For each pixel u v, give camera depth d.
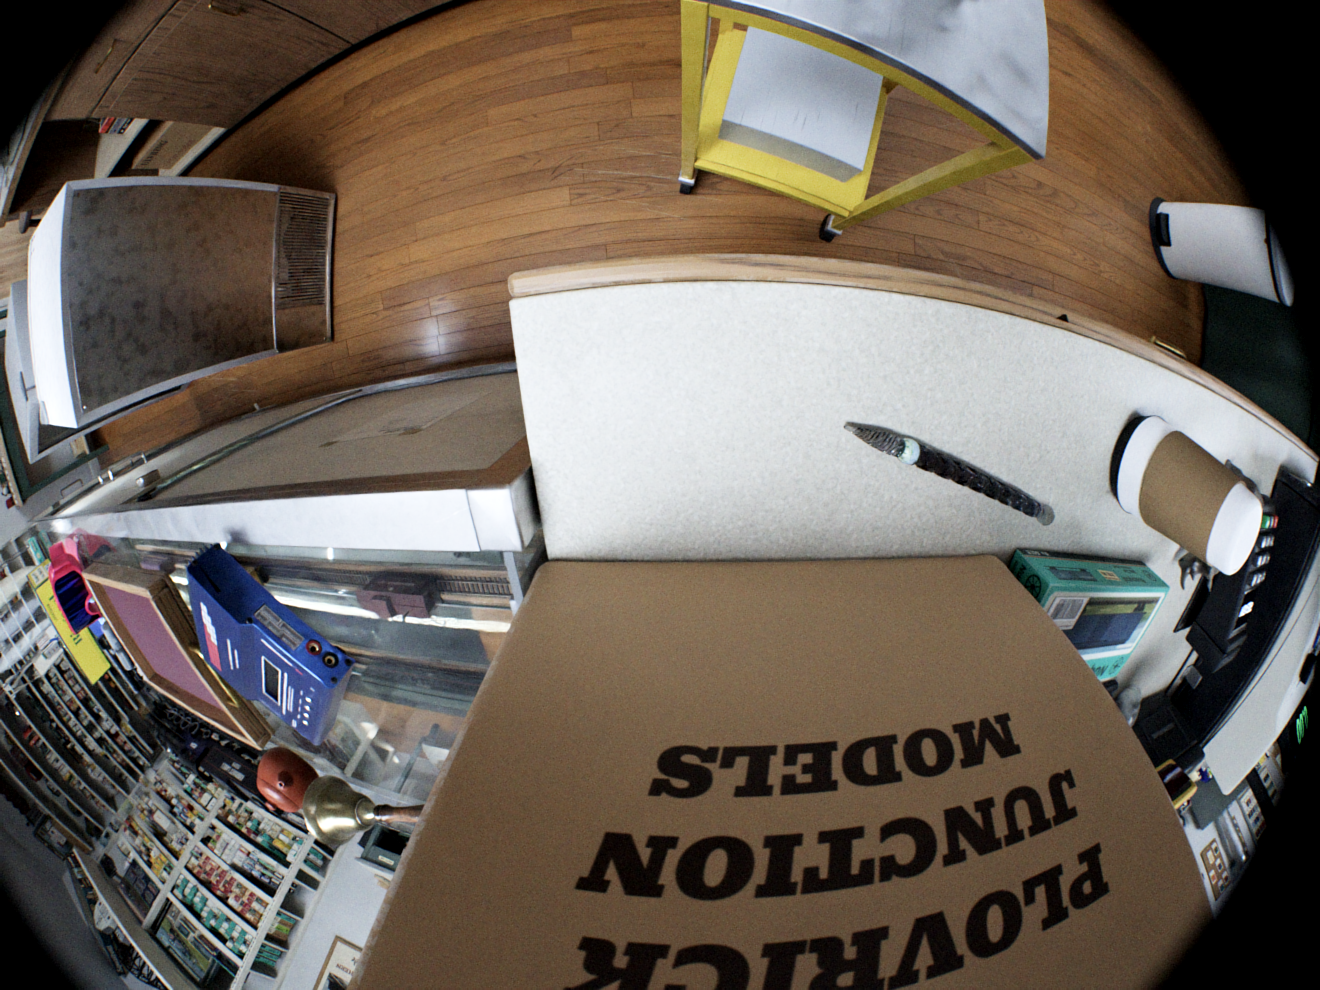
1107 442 0.139
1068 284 0.665
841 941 0.059
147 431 1.391
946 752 0.098
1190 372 0.093
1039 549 0.178
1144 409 0.121
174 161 0.623
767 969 0.057
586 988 0.057
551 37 0.615
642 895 0.079
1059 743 0.082
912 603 0.164
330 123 0.734
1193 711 0.166
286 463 0.382
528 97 0.716
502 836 0.095
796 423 0.174
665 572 0.205
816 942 0.060
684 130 0.486
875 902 0.065
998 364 0.141
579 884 0.083
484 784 0.111
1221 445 0.097
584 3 0.548
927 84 0.175
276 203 0.663
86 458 1.332
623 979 0.059
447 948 0.064
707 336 0.163
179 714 0.518
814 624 0.163
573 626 0.177
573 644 0.167
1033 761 0.082
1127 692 0.224
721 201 0.814
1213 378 0.082
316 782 0.356
